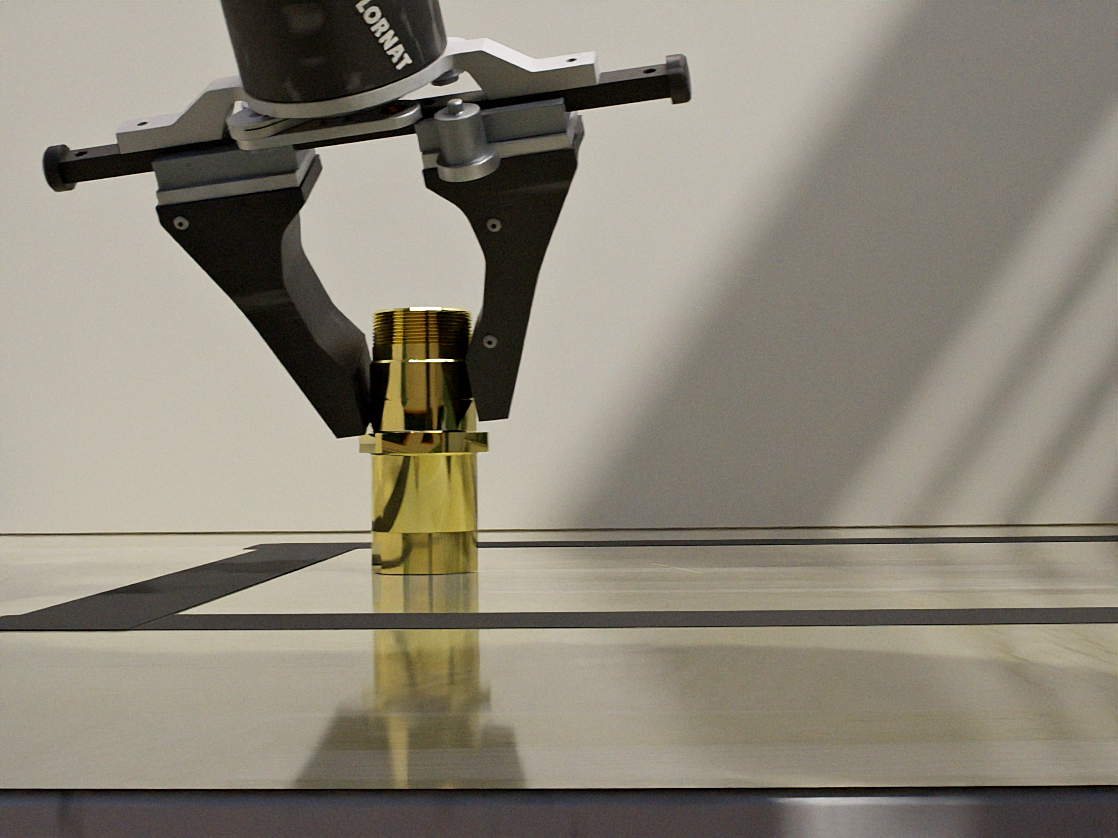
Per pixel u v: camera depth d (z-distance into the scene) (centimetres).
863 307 79.6
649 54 80.1
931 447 79.4
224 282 53.6
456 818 21.2
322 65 48.6
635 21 80.2
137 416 81.0
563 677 31.0
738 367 79.8
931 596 45.5
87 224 81.1
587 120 80.2
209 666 33.0
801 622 39.4
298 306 54.0
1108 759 22.5
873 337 79.6
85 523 81.0
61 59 81.2
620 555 62.8
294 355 54.6
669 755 23.2
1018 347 79.3
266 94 49.7
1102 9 79.3
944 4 79.6
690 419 79.9
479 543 70.6
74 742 24.7
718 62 80.0
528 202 51.6
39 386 81.2
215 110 51.9
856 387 79.6
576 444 80.1
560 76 50.6
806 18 79.8
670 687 29.6
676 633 37.7
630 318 80.1
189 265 80.9
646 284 80.0
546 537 74.7
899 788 21.1
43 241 81.2
